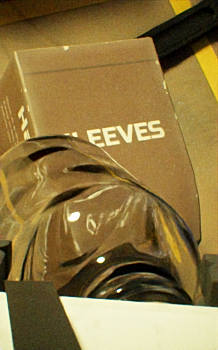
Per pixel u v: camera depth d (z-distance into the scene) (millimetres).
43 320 87
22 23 435
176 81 453
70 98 313
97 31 448
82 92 316
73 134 308
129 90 323
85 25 447
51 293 101
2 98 335
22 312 90
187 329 97
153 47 333
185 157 320
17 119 321
